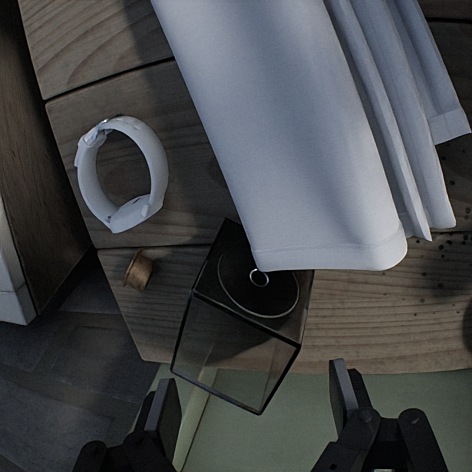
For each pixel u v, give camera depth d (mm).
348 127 163
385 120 169
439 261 270
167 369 425
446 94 154
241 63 190
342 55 158
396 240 177
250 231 233
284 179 204
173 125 283
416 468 110
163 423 162
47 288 538
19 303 485
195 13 192
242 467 343
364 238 180
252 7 167
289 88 173
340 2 152
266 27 166
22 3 262
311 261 208
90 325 657
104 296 711
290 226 214
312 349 349
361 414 140
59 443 466
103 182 327
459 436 292
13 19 455
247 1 167
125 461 144
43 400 534
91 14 256
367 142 166
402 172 176
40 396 542
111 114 293
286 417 374
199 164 292
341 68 158
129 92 279
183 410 377
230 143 213
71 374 571
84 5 253
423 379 357
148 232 339
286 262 222
